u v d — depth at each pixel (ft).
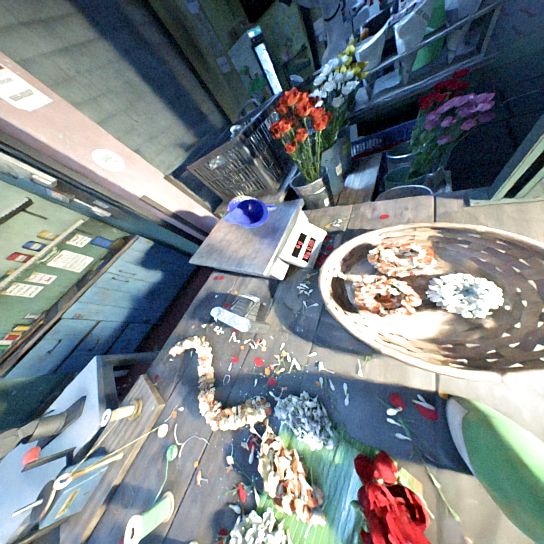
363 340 0.789
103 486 1.109
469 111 1.447
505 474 0.383
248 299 1.338
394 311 0.810
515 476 0.366
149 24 2.773
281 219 1.395
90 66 2.319
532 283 0.761
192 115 3.463
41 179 2.559
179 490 0.941
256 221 1.556
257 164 2.030
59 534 1.117
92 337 4.344
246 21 11.905
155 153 3.019
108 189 2.522
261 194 2.556
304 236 1.380
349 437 0.749
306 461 0.765
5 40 1.815
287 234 1.292
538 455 0.389
